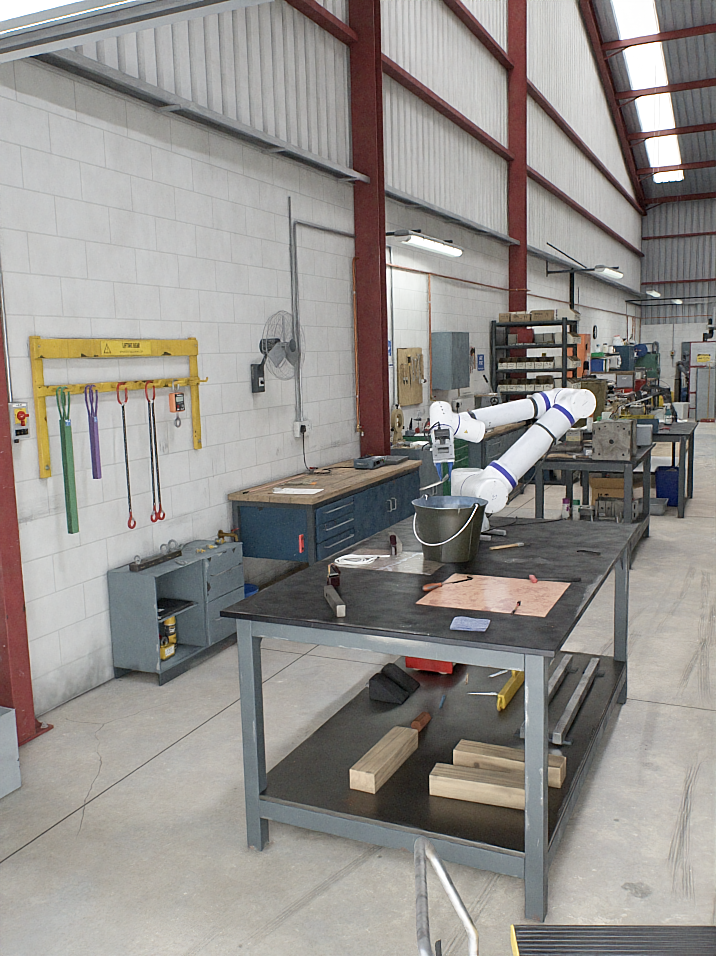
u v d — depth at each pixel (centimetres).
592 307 1799.3
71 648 453.2
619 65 1830.2
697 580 651.2
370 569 349.3
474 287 1068.0
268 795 306.2
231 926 269.8
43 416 425.9
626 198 2221.7
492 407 401.2
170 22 107.0
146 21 106.5
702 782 350.4
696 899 276.6
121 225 477.3
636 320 2475.6
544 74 1380.7
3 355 384.5
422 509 355.2
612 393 1384.6
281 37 632.3
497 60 1135.3
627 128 2088.1
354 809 295.1
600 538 394.3
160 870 300.4
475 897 280.7
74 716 433.1
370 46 720.2
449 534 352.5
